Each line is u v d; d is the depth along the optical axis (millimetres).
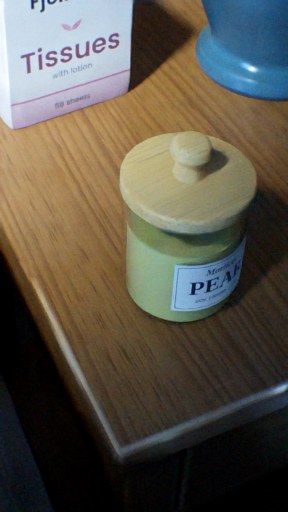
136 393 466
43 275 529
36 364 1003
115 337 495
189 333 500
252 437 536
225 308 516
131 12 628
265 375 479
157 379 474
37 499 433
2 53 594
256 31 637
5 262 719
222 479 559
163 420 454
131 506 518
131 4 623
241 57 676
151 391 467
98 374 474
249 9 617
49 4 581
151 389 468
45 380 987
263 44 648
